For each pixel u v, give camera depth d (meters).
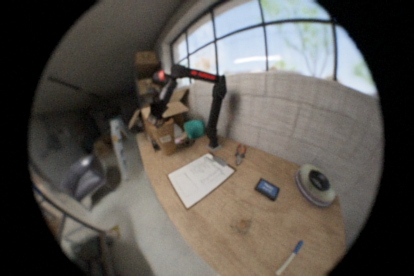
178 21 0.415
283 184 0.296
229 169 0.426
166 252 0.462
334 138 0.175
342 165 0.145
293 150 0.380
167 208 0.268
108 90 2.085
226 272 0.086
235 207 0.262
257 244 0.138
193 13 0.329
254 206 0.251
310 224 0.114
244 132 0.600
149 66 0.954
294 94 0.276
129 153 2.147
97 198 0.789
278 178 0.331
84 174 0.725
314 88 0.188
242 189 0.323
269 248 0.116
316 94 0.192
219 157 0.522
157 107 0.340
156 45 0.853
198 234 0.191
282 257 0.077
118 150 1.067
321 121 0.215
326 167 0.229
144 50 0.965
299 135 0.330
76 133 1.666
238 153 0.504
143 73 1.142
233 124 0.640
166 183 0.373
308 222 0.124
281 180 0.317
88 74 0.633
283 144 0.420
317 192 0.164
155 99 1.742
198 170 0.437
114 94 2.974
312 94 0.208
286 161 0.414
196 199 0.301
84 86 0.848
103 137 2.044
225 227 0.205
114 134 0.963
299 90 0.249
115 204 0.821
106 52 0.501
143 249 0.430
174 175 0.412
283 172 0.353
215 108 0.458
